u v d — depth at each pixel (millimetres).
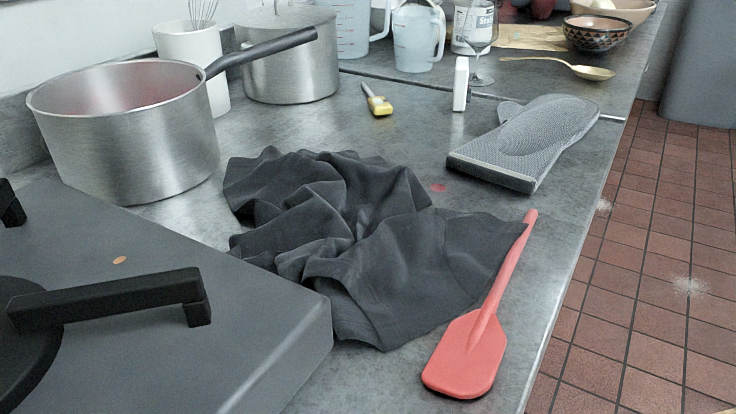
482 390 353
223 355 302
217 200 591
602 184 614
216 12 915
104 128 523
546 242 514
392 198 520
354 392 365
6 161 642
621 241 1962
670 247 1926
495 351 381
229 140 731
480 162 618
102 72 665
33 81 675
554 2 1310
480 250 500
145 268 373
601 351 1504
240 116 807
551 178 625
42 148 678
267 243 491
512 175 593
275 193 583
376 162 659
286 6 866
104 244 398
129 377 290
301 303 339
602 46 1040
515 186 594
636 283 1756
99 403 275
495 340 390
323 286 425
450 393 355
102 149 536
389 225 486
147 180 569
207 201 590
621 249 1919
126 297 294
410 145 709
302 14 813
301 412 352
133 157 549
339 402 358
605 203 2195
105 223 423
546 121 702
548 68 994
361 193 574
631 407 1342
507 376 375
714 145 2662
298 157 587
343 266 421
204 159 620
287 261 447
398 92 890
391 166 657
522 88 899
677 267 1826
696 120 2882
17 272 371
